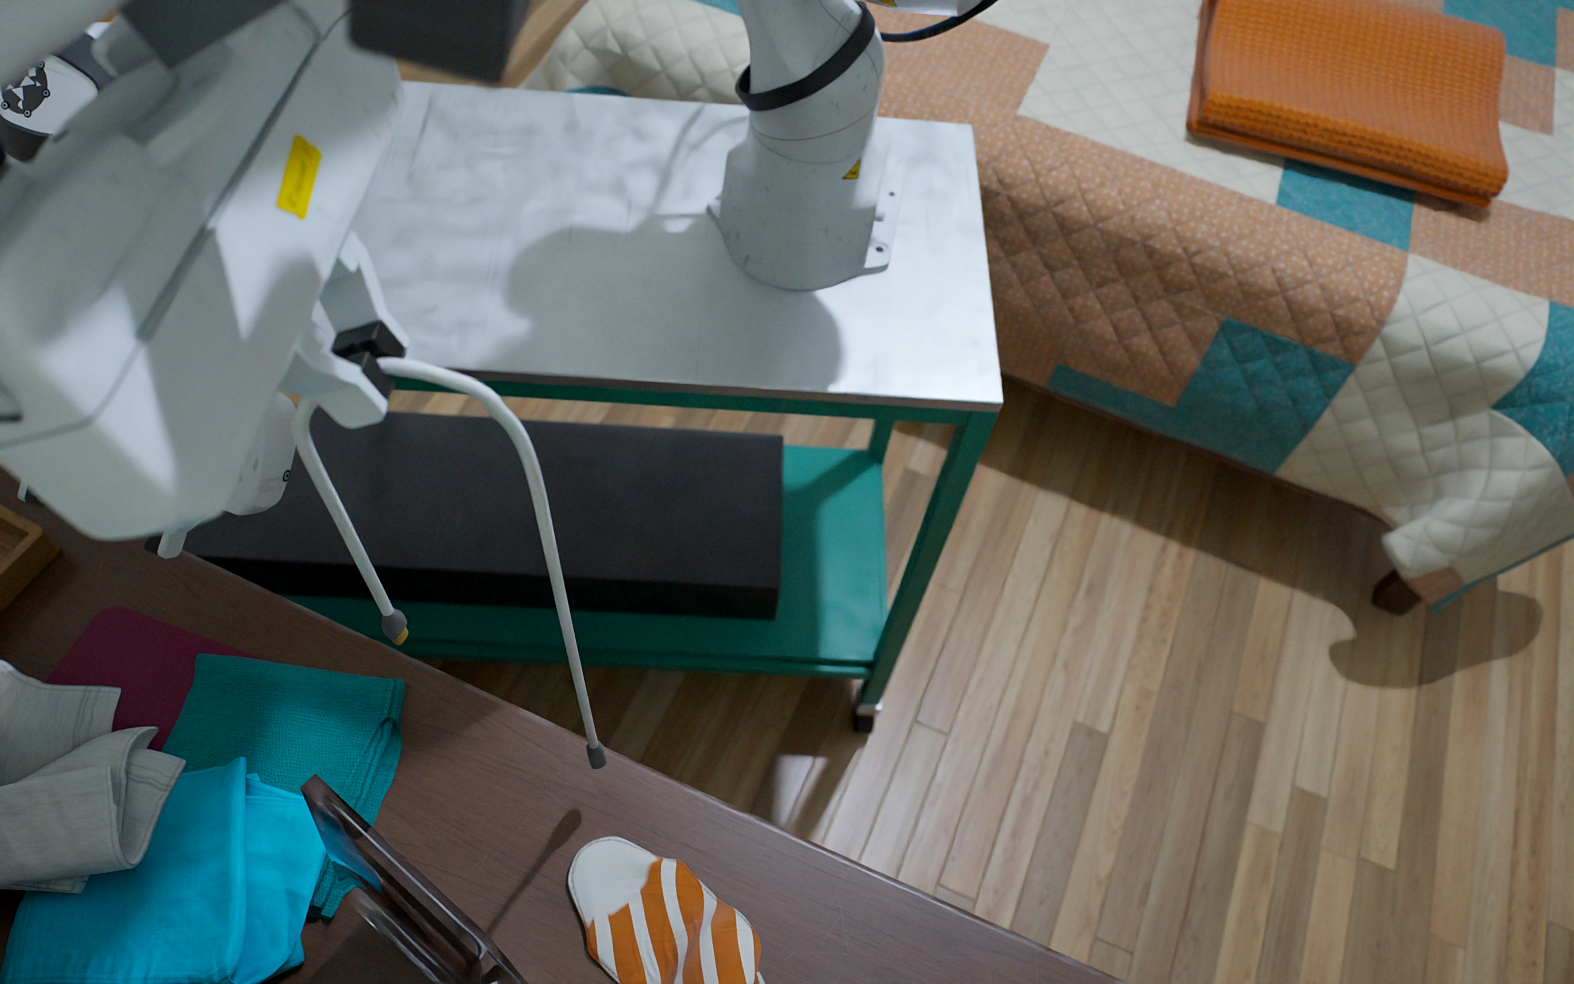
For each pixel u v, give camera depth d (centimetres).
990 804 164.5
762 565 146.1
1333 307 148.8
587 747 69.0
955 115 156.3
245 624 78.5
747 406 100.5
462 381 37.1
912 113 156.5
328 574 143.0
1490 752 176.2
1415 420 155.9
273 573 143.0
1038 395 206.8
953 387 99.8
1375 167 154.3
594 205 107.8
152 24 26.0
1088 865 160.9
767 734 167.1
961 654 177.1
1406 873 164.4
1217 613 185.4
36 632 76.7
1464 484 155.2
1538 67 177.1
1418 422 156.0
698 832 73.7
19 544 76.9
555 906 70.4
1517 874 165.8
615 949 68.9
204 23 26.0
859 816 161.7
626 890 70.9
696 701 168.9
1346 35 160.6
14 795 66.2
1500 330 144.7
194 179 28.8
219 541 140.6
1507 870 166.0
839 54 85.8
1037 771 167.8
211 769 71.2
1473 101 157.2
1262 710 176.7
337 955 67.6
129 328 25.9
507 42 21.0
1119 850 162.4
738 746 165.7
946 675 175.0
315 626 78.9
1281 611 186.8
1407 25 161.1
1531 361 143.8
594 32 164.2
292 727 73.9
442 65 21.3
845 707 170.6
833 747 167.0
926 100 157.2
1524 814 171.0
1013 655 177.9
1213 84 154.0
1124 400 173.6
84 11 20.6
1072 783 167.3
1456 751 175.8
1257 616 185.9
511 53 22.1
